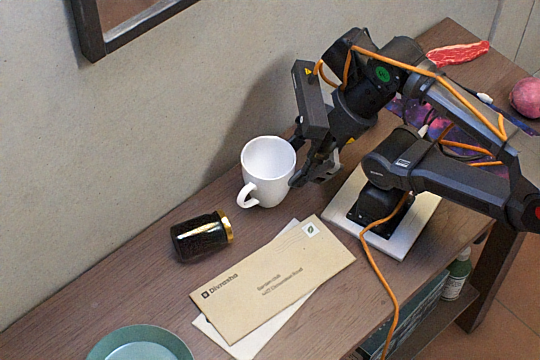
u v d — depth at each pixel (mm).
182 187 1312
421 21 1553
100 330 1177
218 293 1210
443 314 1866
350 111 1141
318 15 1276
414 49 1054
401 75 1042
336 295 1219
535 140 990
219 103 1235
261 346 1165
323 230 1278
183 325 1186
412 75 1035
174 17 1033
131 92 1067
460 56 1505
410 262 1255
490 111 1013
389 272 1244
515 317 2083
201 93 1184
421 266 1251
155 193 1266
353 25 1375
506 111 1441
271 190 1240
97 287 1219
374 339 1654
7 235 1066
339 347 1169
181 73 1119
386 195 1215
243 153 1247
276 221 1295
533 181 959
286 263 1242
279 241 1265
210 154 1310
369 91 1115
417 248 1270
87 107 1023
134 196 1229
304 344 1171
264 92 1308
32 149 997
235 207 1310
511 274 2159
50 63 926
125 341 1158
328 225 1293
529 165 969
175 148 1226
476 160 1373
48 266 1180
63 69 948
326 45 1353
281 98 1358
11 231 1067
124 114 1086
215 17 1094
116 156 1132
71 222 1153
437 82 1037
